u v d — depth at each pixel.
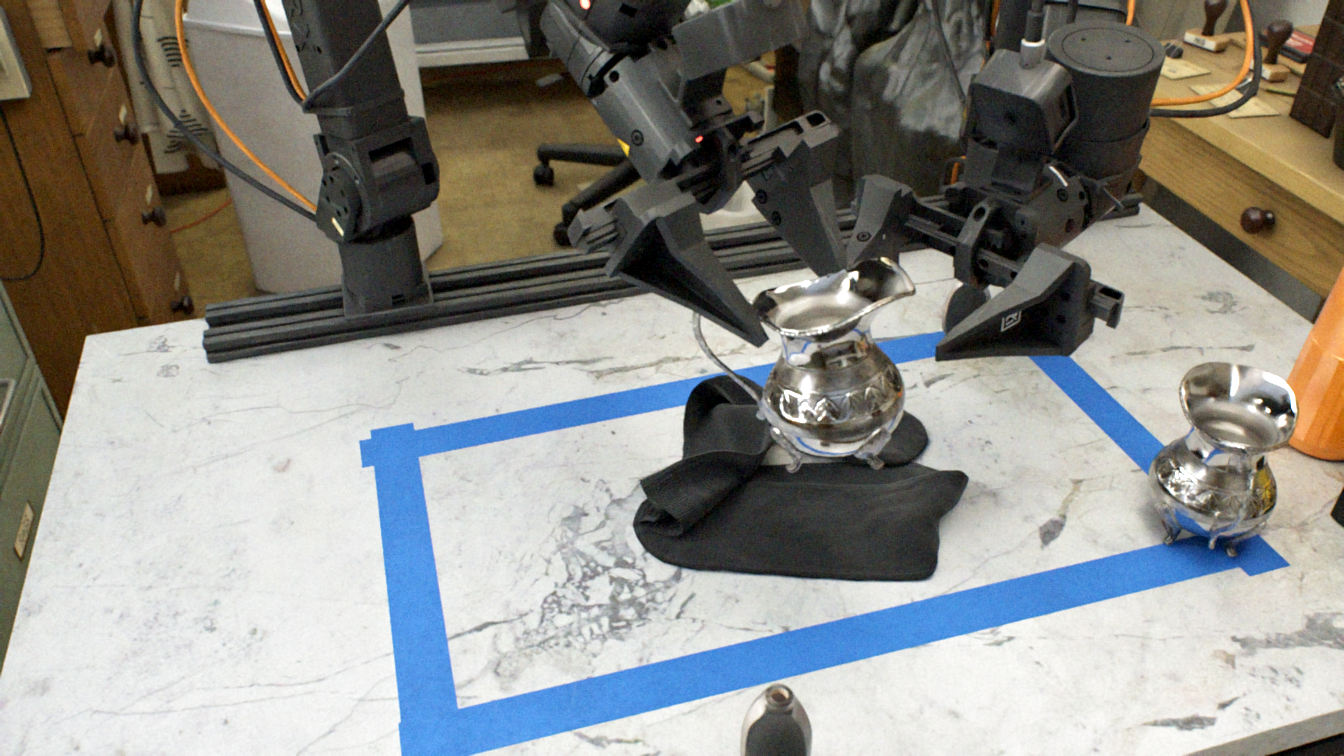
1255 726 0.569
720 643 0.616
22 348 1.350
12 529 1.229
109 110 1.743
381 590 0.650
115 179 1.710
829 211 0.555
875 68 1.921
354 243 0.822
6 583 1.189
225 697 0.589
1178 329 0.869
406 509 0.707
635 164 0.549
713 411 0.774
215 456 0.752
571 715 0.578
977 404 0.792
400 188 0.786
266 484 0.728
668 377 0.822
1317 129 1.322
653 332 0.871
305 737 0.568
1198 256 0.962
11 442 1.268
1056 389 0.806
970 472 0.732
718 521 0.692
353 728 0.572
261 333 0.838
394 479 0.730
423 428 0.775
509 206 2.802
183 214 2.780
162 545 0.682
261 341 0.841
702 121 0.525
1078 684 0.591
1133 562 0.664
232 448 0.758
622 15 0.516
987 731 0.568
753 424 0.730
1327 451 0.731
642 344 0.858
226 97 2.186
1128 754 0.556
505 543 0.681
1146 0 2.085
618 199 0.519
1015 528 0.689
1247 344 0.852
